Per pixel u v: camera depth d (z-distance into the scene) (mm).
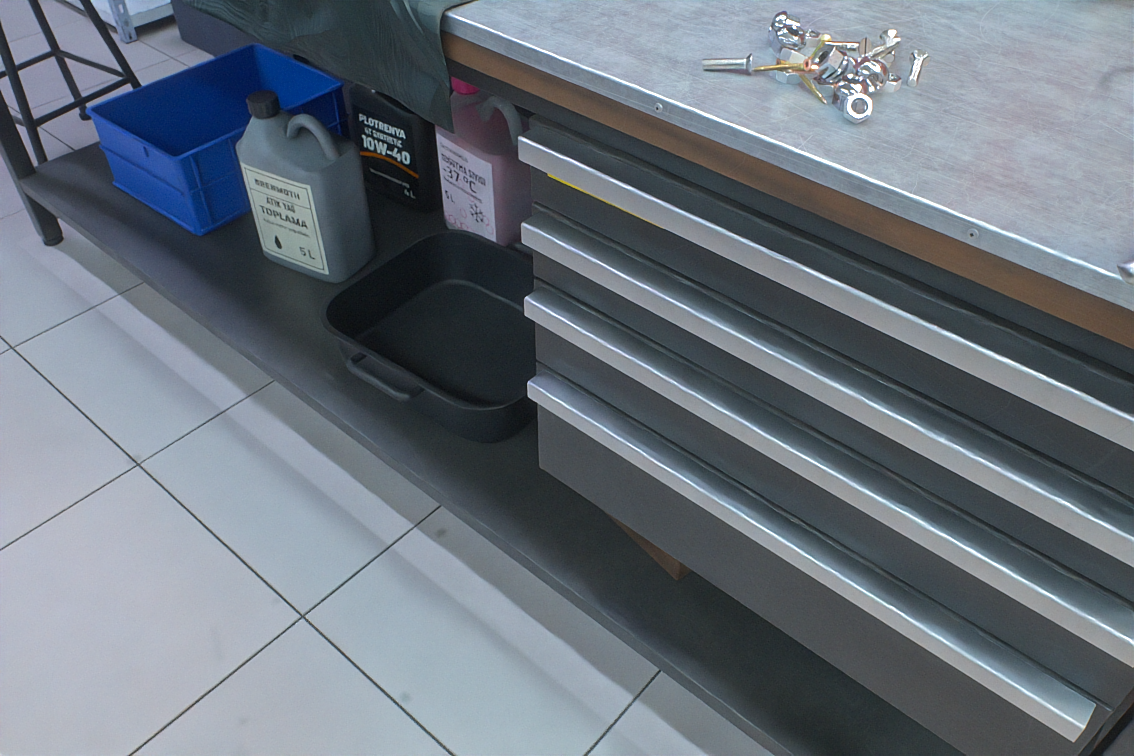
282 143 1559
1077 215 549
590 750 1236
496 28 729
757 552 903
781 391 766
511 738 1245
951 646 753
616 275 786
